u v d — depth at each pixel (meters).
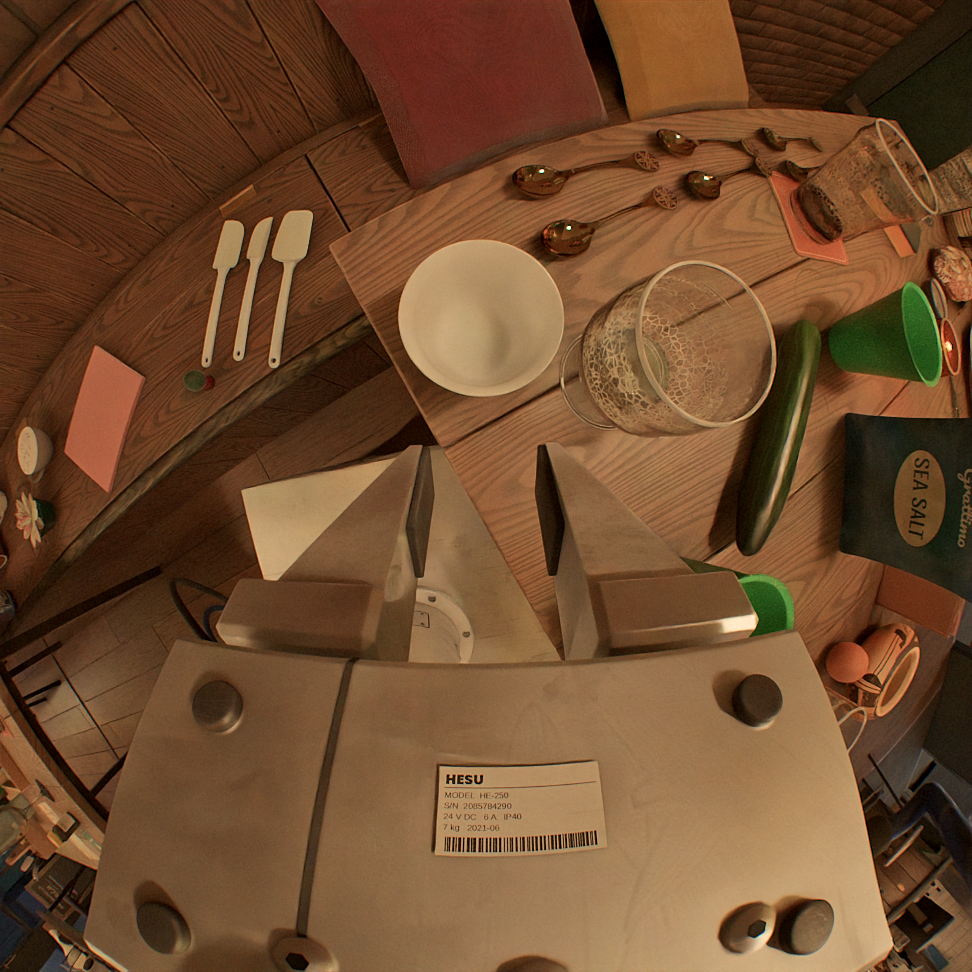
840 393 0.266
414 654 0.304
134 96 0.225
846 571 0.286
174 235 0.519
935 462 0.160
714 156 0.241
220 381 0.553
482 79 0.377
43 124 0.145
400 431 1.012
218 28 0.205
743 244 0.252
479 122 0.434
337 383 0.812
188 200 0.481
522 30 0.321
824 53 0.410
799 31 0.345
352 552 0.071
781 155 0.237
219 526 1.036
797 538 0.280
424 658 0.304
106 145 0.265
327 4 0.243
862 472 0.248
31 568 0.590
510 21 0.306
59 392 0.546
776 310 0.258
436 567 0.412
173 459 0.566
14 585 0.596
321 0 0.235
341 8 0.250
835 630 0.294
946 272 0.212
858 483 0.253
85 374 0.535
